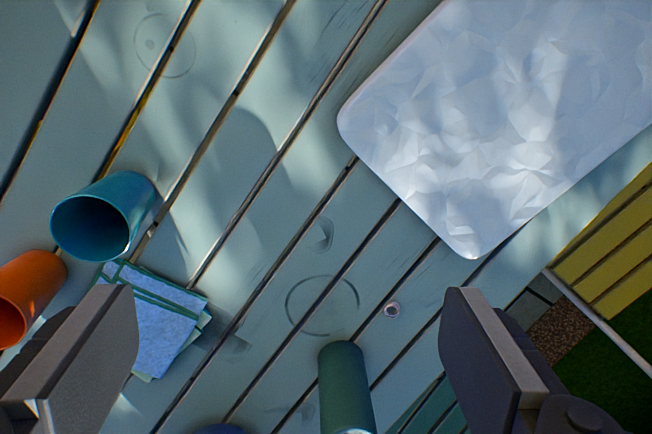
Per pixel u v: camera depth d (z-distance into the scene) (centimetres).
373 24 48.0
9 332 50.4
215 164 52.7
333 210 56.2
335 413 52.6
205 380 65.3
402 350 67.2
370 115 48.3
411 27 48.4
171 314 58.1
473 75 47.4
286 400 67.9
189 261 57.5
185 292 58.5
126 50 47.3
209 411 67.6
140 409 66.4
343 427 50.6
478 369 9.4
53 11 45.5
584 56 47.5
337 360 60.3
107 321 9.5
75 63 47.5
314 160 53.4
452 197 52.8
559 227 59.4
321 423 53.8
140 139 51.0
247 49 48.1
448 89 47.8
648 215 89.6
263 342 63.4
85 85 48.4
